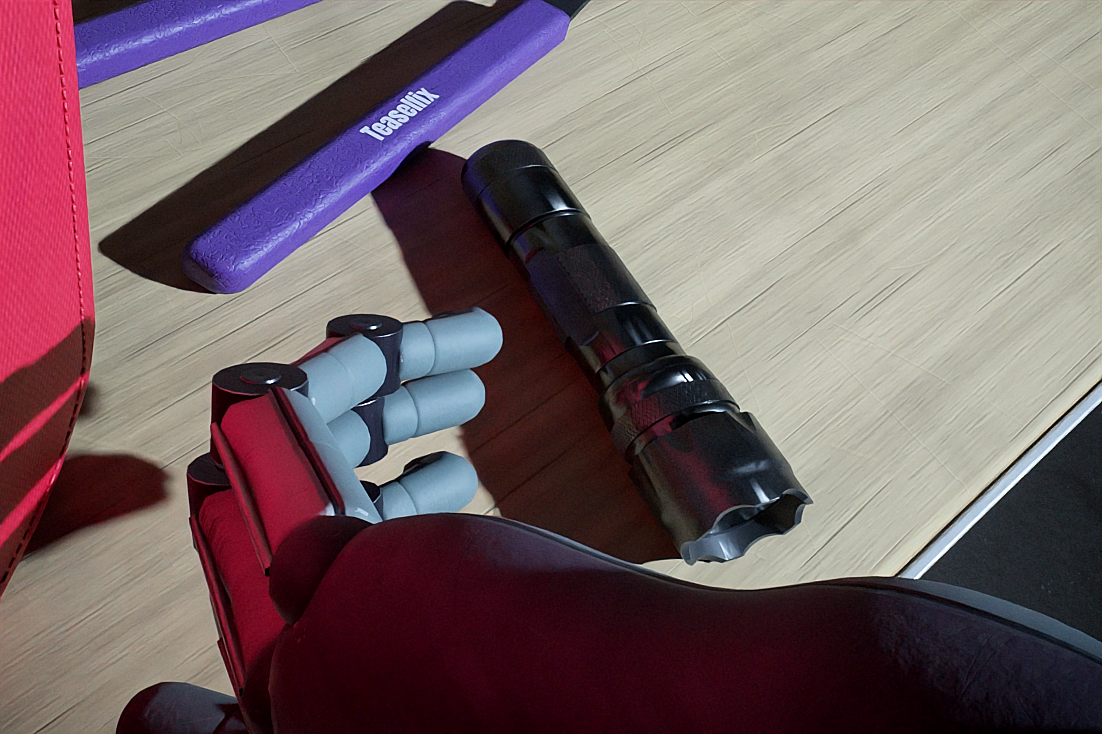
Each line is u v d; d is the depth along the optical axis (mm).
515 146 384
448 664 157
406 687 160
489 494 330
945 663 136
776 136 441
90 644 291
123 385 337
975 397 376
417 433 278
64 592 298
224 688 289
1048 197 440
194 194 384
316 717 169
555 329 354
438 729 157
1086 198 443
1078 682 134
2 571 282
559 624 155
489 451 339
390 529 174
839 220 418
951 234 421
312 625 171
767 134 441
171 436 328
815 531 338
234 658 196
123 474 320
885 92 466
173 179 387
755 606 149
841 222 417
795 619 145
